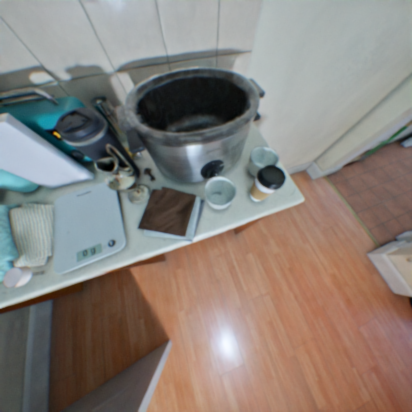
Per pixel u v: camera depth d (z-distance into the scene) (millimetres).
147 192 365
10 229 278
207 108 384
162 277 1091
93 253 294
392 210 1356
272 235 1237
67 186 378
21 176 310
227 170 385
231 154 317
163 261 1109
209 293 1054
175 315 996
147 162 414
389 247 1132
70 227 315
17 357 756
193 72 312
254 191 326
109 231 314
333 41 438
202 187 384
